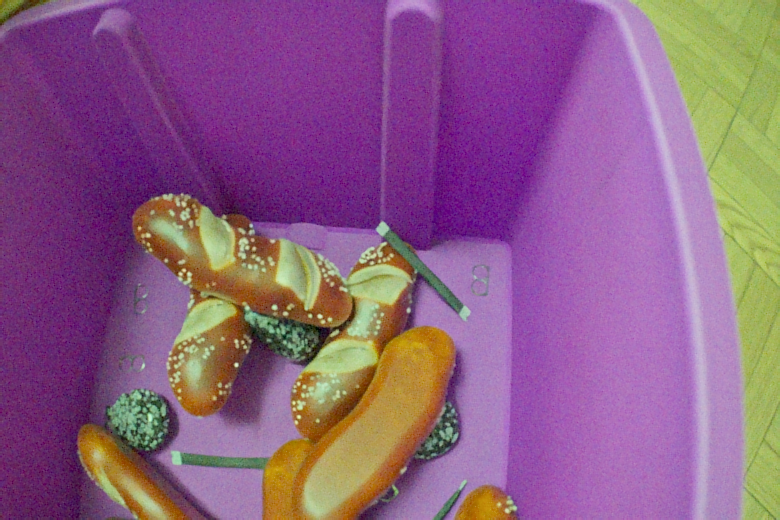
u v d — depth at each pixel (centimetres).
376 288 39.4
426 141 32.2
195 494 36.4
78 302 37.6
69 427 35.0
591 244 25.5
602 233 24.0
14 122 27.1
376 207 43.0
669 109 18.8
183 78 29.8
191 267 33.1
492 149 34.6
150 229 33.0
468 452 38.3
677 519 12.9
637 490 16.3
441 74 28.7
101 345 41.3
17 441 27.5
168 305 43.7
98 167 39.1
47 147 31.7
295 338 38.3
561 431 26.5
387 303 39.4
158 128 32.2
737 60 61.3
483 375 41.0
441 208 42.3
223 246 34.2
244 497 36.5
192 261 33.0
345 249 46.1
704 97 56.7
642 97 19.4
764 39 65.4
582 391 24.4
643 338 18.4
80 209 37.4
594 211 25.3
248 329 37.1
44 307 32.6
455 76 28.7
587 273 25.8
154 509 30.6
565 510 23.4
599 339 23.1
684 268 15.8
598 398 22.1
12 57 25.2
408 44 24.9
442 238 46.4
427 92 28.1
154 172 40.2
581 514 21.1
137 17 24.7
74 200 36.3
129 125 34.3
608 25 22.7
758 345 41.8
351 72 29.2
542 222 35.7
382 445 31.7
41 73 28.2
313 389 36.5
